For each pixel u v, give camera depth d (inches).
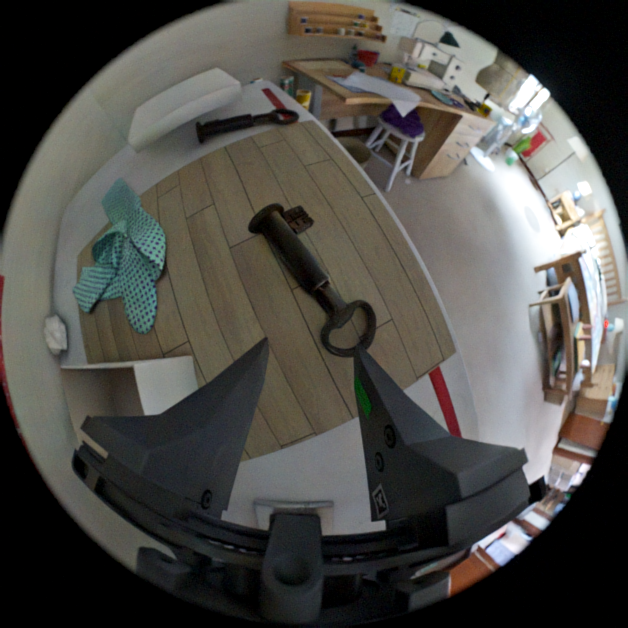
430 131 32.47
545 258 51.28
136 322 6.74
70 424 5.05
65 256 6.93
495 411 41.97
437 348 7.35
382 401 2.43
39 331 4.77
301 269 6.53
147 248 6.25
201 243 7.40
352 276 7.51
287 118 8.60
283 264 7.45
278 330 7.16
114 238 6.84
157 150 8.11
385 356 7.22
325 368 7.08
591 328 22.50
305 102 16.92
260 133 8.31
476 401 42.17
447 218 48.09
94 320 6.67
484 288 46.17
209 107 5.72
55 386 5.09
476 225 48.79
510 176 56.32
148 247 6.30
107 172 7.86
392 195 47.73
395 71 16.03
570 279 30.55
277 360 7.03
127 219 7.22
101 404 5.18
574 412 38.06
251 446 6.56
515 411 42.16
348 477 6.59
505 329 45.19
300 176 7.97
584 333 26.70
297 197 7.82
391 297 7.50
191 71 13.71
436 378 7.24
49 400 4.00
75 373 4.13
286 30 10.97
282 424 6.75
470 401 7.19
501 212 51.09
